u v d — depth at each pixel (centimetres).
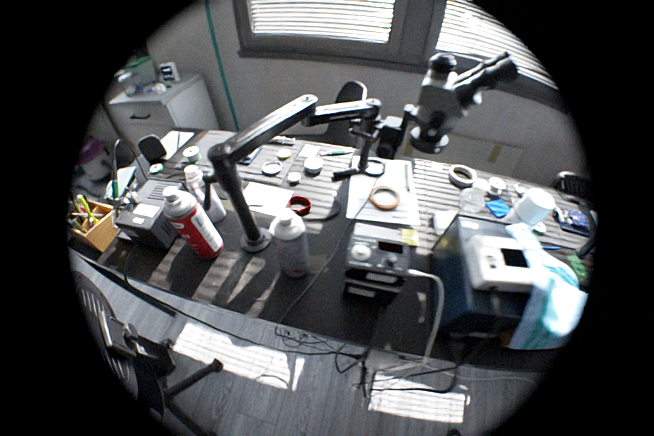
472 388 99.4
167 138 90.7
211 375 101.3
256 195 70.4
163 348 66.4
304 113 49.4
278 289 53.4
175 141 89.2
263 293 52.7
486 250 37.1
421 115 49.8
